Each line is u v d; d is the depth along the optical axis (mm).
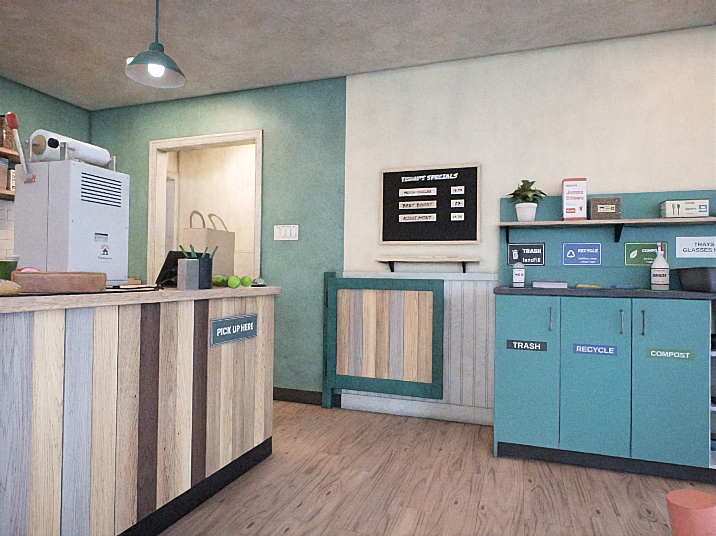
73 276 1511
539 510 1957
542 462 2465
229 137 3777
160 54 2029
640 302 2290
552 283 2778
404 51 3068
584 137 2912
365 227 3385
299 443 2691
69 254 1664
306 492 2088
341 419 3148
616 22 2684
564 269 2903
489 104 3107
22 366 1248
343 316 3347
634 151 2819
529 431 2450
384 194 3331
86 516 1440
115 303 1494
